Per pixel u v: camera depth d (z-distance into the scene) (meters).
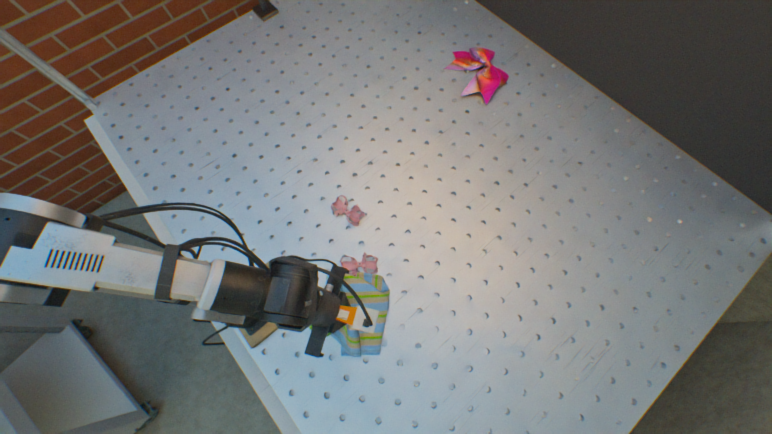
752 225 0.728
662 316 0.663
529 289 0.685
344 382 0.628
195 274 0.337
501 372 0.631
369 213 0.750
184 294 0.328
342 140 0.820
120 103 0.871
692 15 0.624
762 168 0.693
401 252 0.717
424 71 0.895
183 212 0.757
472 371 0.632
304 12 0.981
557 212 0.750
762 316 1.082
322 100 0.865
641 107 0.807
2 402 0.916
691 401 1.042
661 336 0.649
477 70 0.894
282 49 0.930
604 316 0.664
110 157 0.816
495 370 0.632
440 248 0.719
